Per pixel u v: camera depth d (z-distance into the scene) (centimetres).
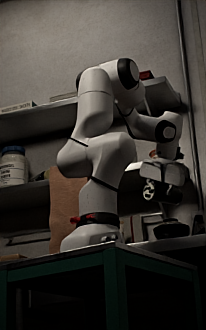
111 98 181.1
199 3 299.8
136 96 205.4
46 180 269.0
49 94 318.4
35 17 340.2
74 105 279.3
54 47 327.5
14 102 326.0
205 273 223.4
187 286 165.2
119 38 312.2
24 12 344.8
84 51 318.5
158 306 208.9
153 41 303.2
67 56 321.9
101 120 176.5
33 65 329.2
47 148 307.5
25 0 347.6
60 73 320.0
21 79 329.4
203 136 275.4
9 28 345.3
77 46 321.4
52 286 168.9
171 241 185.1
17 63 334.3
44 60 327.3
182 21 300.3
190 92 285.4
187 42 295.1
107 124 178.7
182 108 284.3
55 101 287.7
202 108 280.2
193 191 268.6
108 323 131.9
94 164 168.8
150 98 275.8
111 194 166.7
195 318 161.2
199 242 181.5
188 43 294.7
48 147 307.5
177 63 293.5
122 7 318.0
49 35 331.7
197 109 281.0
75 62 318.5
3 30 346.7
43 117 290.0
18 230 298.3
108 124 179.0
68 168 174.6
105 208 164.2
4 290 153.6
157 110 286.4
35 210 298.2
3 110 299.3
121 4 318.9
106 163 166.8
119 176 169.5
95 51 315.6
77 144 173.8
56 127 301.5
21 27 341.9
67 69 319.0
